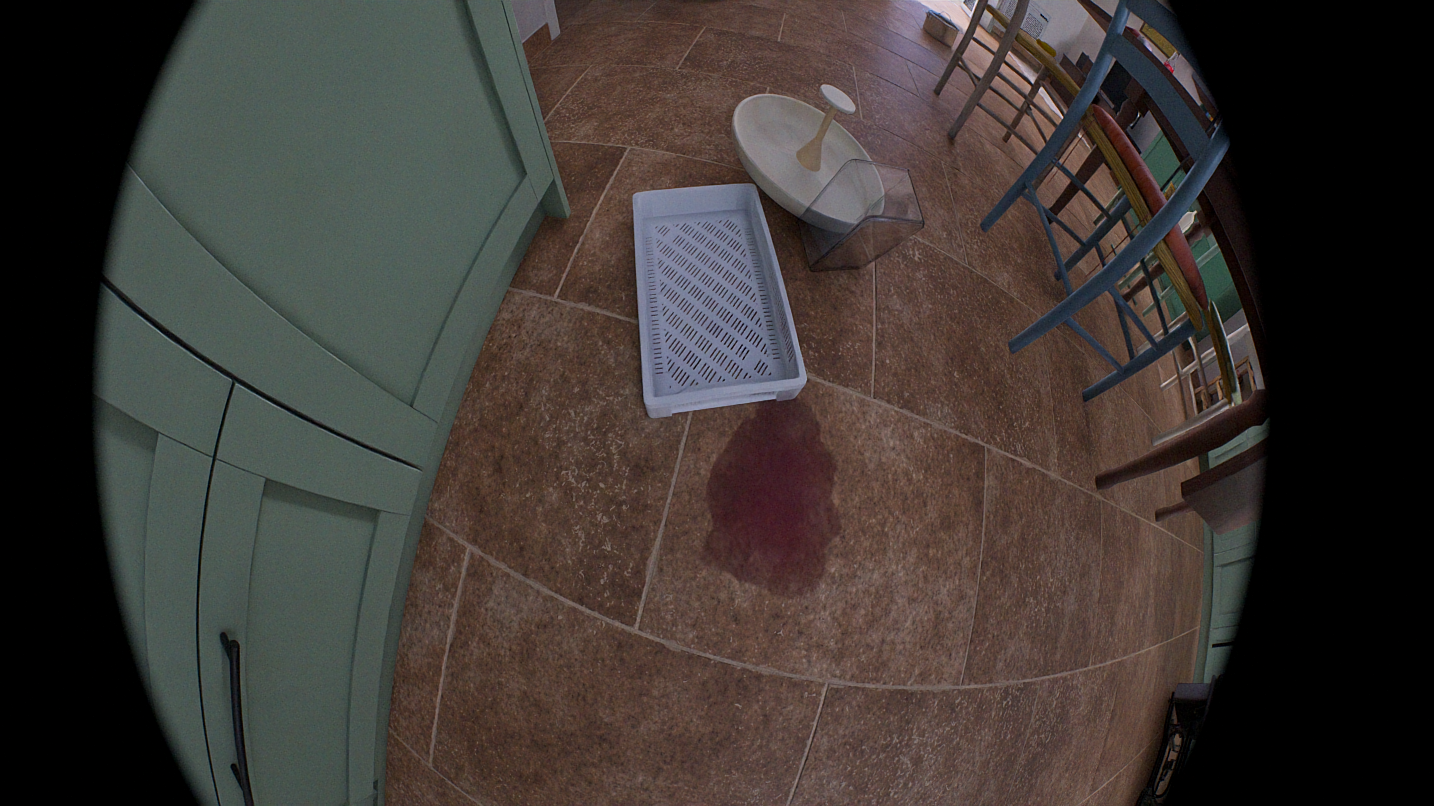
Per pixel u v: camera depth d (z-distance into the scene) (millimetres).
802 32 1020
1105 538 417
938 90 924
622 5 1118
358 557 297
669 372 558
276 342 164
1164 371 572
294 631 181
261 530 155
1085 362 573
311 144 148
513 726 391
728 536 486
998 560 447
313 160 157
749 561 475
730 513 496
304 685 178
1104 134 242
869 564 466
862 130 787
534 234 656
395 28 176
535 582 465
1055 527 450
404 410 359
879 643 426
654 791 366
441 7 213
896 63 1000
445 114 297
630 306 600
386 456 341
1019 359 571
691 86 831
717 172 705
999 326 596
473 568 467
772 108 695
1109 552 403
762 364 565
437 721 379
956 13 1839
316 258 195
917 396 546
